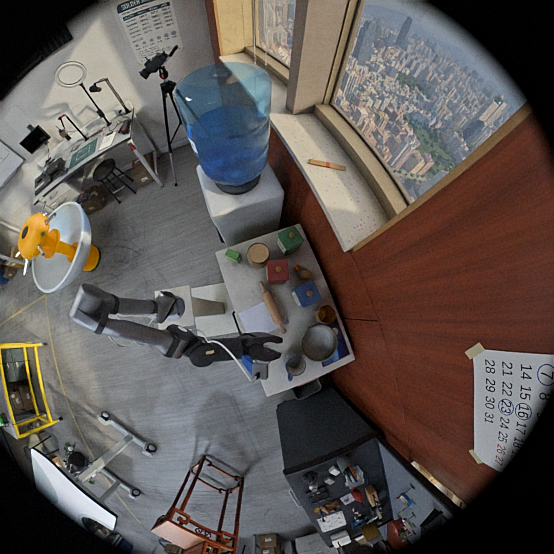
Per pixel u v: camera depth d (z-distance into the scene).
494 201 0.132
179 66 1.075
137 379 1.418
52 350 1.421
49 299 1.564
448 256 0.240
